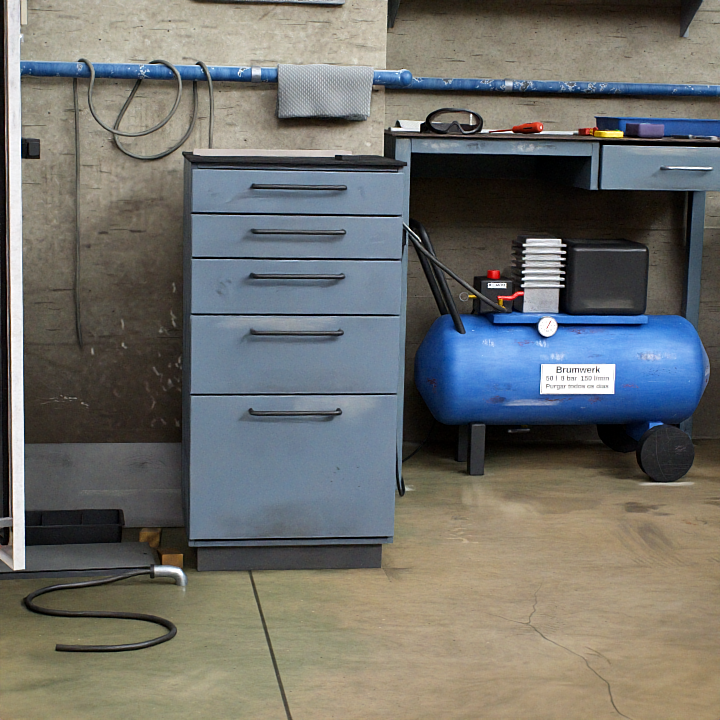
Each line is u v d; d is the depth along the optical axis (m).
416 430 4.694
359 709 2.620
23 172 3.585
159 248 3.656
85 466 3.668
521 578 3.365
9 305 2.588
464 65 4.542
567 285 4.253
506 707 2.644
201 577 3.318
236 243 3.219
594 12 4.571
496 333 4.229
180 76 3.543
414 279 4.621
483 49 4.542
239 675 2.761
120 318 3.669
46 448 3.658
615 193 4.666
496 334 4.227
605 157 4.024
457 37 4.526
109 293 3.656
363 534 3.355
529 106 4.588
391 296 3.282
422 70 4.527
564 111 4.605
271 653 2.874
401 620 3.074
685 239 4.719
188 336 3.300
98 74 3.527
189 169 3.255
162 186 3.634
